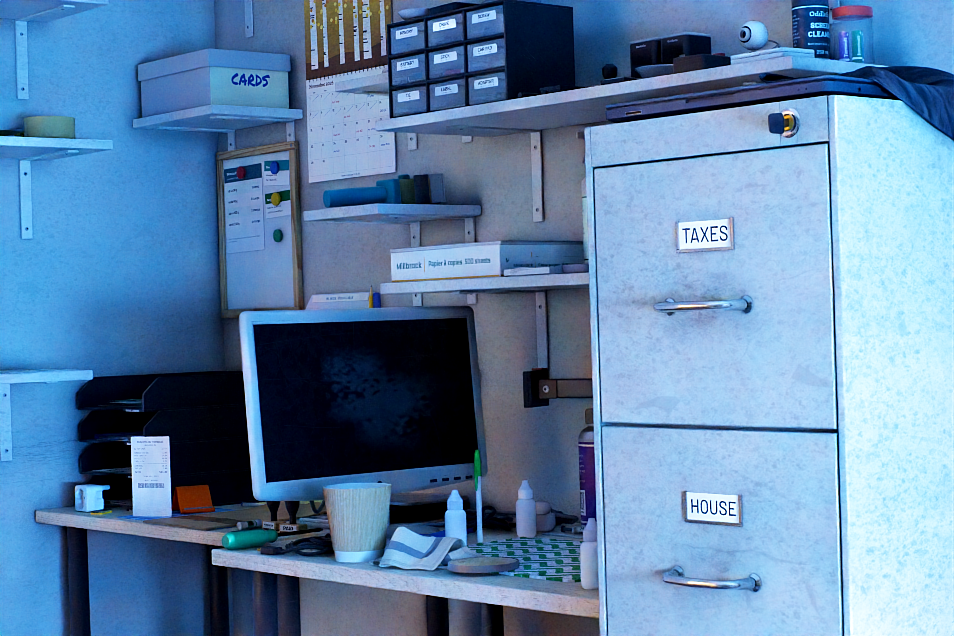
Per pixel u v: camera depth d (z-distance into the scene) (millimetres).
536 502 3140
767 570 2089
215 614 3997
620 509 2257
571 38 3158
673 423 2190
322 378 3082
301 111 3880
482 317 3483
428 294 3597
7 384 3775
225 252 4092
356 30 3736
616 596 2266
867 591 2022
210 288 4100
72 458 3873
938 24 2722
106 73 3942
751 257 2096
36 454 3819
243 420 3821
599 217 2272
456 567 2648
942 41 2718
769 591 2087
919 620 2082
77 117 3896
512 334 3422
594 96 2883
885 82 2087
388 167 3669
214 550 3043
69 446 3869
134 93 3985
